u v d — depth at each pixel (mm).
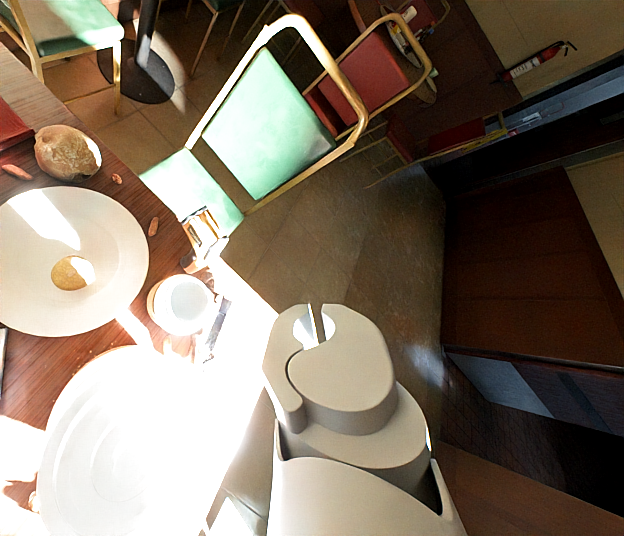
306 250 1719
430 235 2871
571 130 2738
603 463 3697
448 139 1865
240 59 1969
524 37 2173
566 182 2492
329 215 1975
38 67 753
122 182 415
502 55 2309
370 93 1185
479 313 2221
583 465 3250
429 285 2501
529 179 2799
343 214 2080
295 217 1760
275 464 96
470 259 2641
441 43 2471
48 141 328
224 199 881
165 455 217
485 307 2221
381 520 63
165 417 226
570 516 1275
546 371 1752
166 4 1639
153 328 375
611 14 1880
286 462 90
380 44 1040
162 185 772
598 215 2109
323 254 1799
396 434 85
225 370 413
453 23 2342
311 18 1740
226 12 2059
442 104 2783
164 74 1496
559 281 1979
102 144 417
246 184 818
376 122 3022
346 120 1347
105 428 202
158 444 214
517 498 1421
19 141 346
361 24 1382
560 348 1717
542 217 2420
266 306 492
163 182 777
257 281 1431
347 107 1297
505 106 2518
